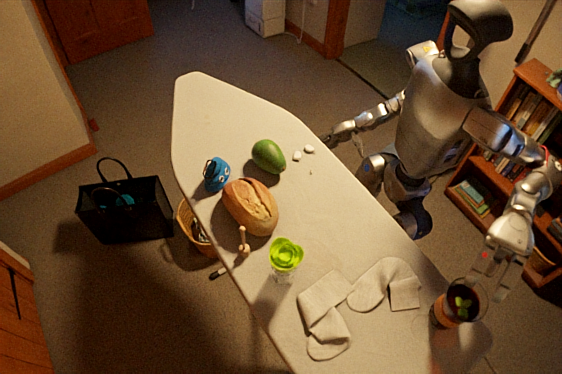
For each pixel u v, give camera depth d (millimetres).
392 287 633
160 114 2210
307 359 567
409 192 930
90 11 2371
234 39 2787
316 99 2315
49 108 1613
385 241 711
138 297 1480
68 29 2360
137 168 1933
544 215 1353
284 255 583
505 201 1692
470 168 1832
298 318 613
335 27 2384
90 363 1279
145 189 1554
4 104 1424
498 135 596
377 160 1072
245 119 924
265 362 1330
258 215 670
